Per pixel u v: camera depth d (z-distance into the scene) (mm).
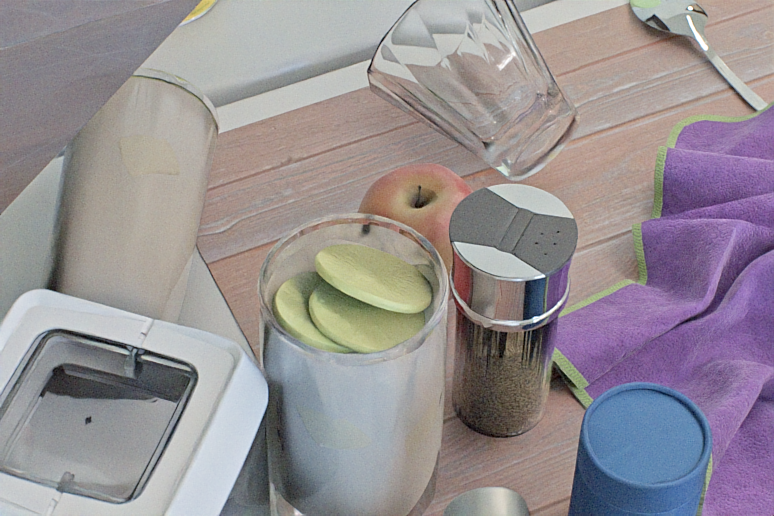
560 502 780
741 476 788
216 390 662
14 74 397
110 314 685
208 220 885
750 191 864
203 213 888
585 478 729
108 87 412
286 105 939
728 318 822
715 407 768
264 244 875
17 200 893
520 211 736
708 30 979
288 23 980
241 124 929
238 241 876
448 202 815
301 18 983
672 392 738
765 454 792
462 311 744
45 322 682
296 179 903
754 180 864
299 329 657
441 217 811
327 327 657
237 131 925
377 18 984
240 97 959
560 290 735
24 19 298
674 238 849
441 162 912
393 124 929
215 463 648
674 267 848
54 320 683
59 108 410
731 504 778
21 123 408
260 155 914
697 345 821
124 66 410
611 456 720
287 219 886
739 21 984
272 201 893
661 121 933
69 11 301
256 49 966
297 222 884
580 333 811
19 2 295
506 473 790
